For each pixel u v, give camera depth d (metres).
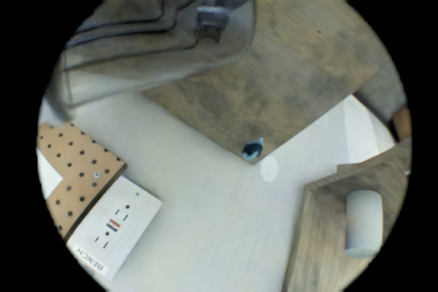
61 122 0.058
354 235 0.245
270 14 0.152
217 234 0.269
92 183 0.214
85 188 0.207
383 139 0.764
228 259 0.255
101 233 0.174
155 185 0.270
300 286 0.252
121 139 0.283
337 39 0.142
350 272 0.299
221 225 0.278
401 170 0.219
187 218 0.264
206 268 0.238
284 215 0.333
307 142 0.478
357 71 0.153
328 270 0.285
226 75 0.226
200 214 0.274
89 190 0.209
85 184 0.210
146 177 0.270
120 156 0.269
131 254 0.211
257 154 0.267
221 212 0.289
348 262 0.310
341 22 0.129
